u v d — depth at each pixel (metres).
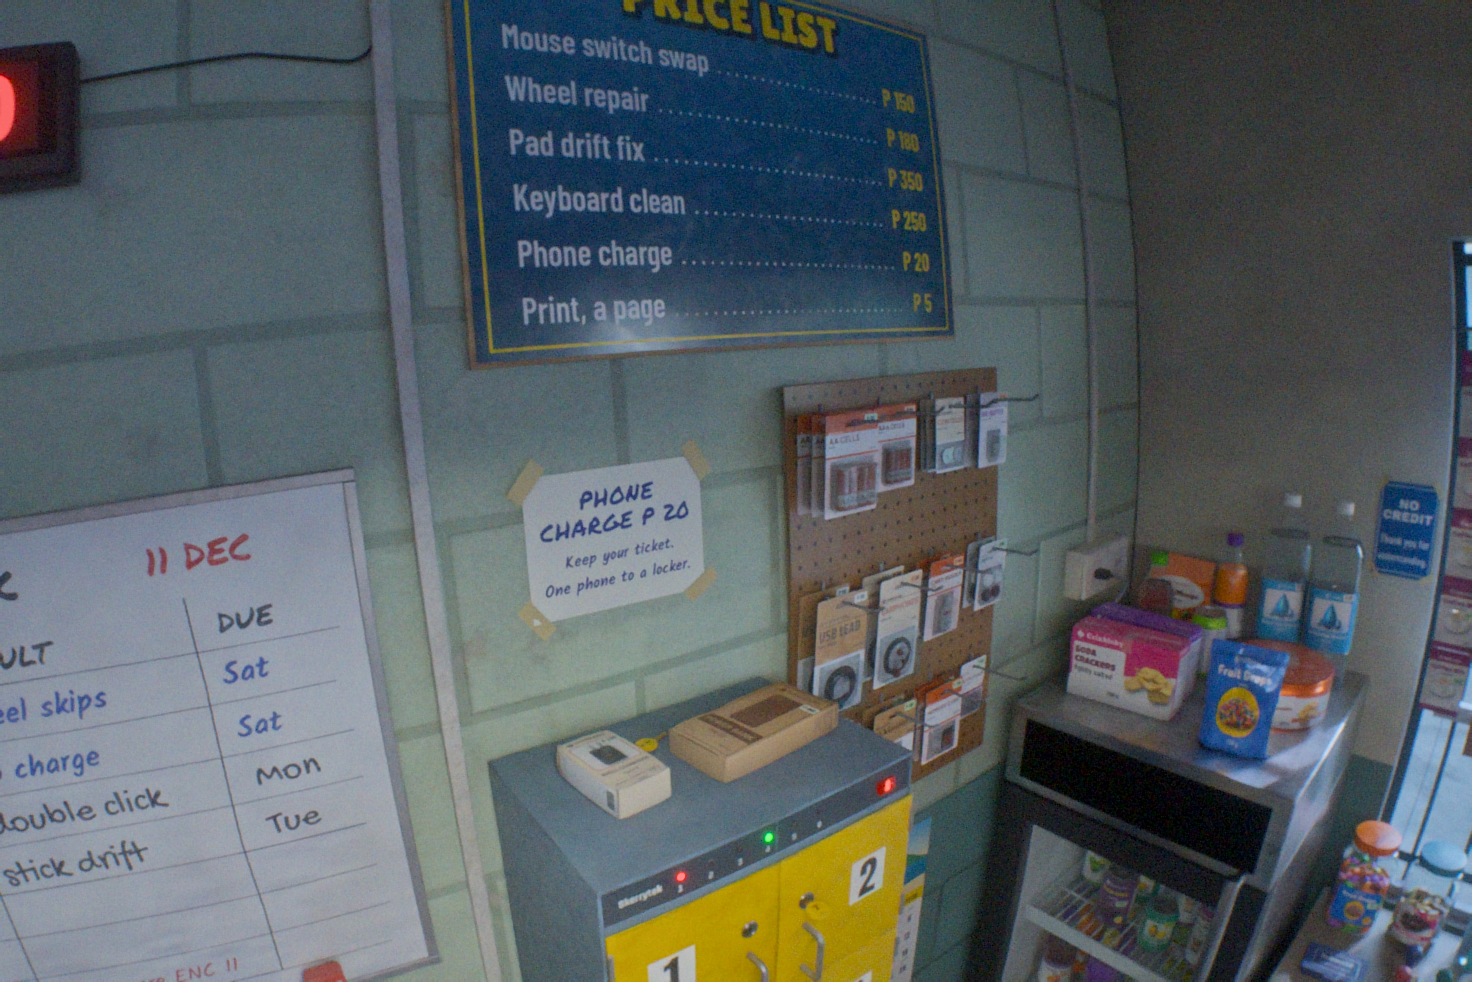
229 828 0.646
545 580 0.773
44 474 0.560
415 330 0.691
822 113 0.864
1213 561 1.199
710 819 0.621
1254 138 0.989
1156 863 0.876
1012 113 1.049
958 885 1.212
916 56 0.932
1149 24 1.106
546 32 0.701
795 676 0.917
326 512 0.661
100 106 0.541
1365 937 0.799
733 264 0.827
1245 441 1.117
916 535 0.990
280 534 0.645
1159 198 1.189
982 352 1.050
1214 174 1.077
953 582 0.995
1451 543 0.738
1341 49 0.797
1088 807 0.991
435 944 0.748
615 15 0.731
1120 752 0.940
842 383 0.898
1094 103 1.167
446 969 0.774
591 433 0.781
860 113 0.892
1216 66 1.014
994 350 1.064
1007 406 1.012
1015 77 1.051
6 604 0.544
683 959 0.580
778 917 0.625
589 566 0.794
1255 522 1.114
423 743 0.736
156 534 0.597
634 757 0.679
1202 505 1.211
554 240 0.732
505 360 0.724
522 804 0.672
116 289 0.571
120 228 0.566
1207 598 1.084
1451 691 0.733
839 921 0.666
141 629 0.598
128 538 0.587
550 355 0.744
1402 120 0.740
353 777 0.696
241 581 0.634
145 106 0.559
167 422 0.603
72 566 0.567
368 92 0.641
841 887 0.658
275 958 0.674
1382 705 0.890
